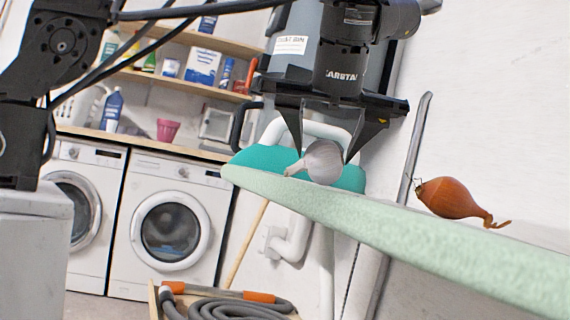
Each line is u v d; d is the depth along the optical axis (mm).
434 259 233
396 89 1147
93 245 2264
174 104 2779
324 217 355
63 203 259
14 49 2260
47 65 234
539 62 685
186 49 2709
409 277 987
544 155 671
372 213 290
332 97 457
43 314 268
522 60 726
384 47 1083
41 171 2062
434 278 907
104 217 2253
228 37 2785
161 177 2320
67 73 252
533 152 695
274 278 1780
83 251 2249
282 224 1793
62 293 295
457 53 916
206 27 2446
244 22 2793
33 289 254
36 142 259
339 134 914
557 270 180
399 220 262
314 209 373
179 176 2349
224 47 2608
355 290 1196
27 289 249
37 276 255
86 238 2197
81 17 244
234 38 2801
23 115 241
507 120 760
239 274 2257
